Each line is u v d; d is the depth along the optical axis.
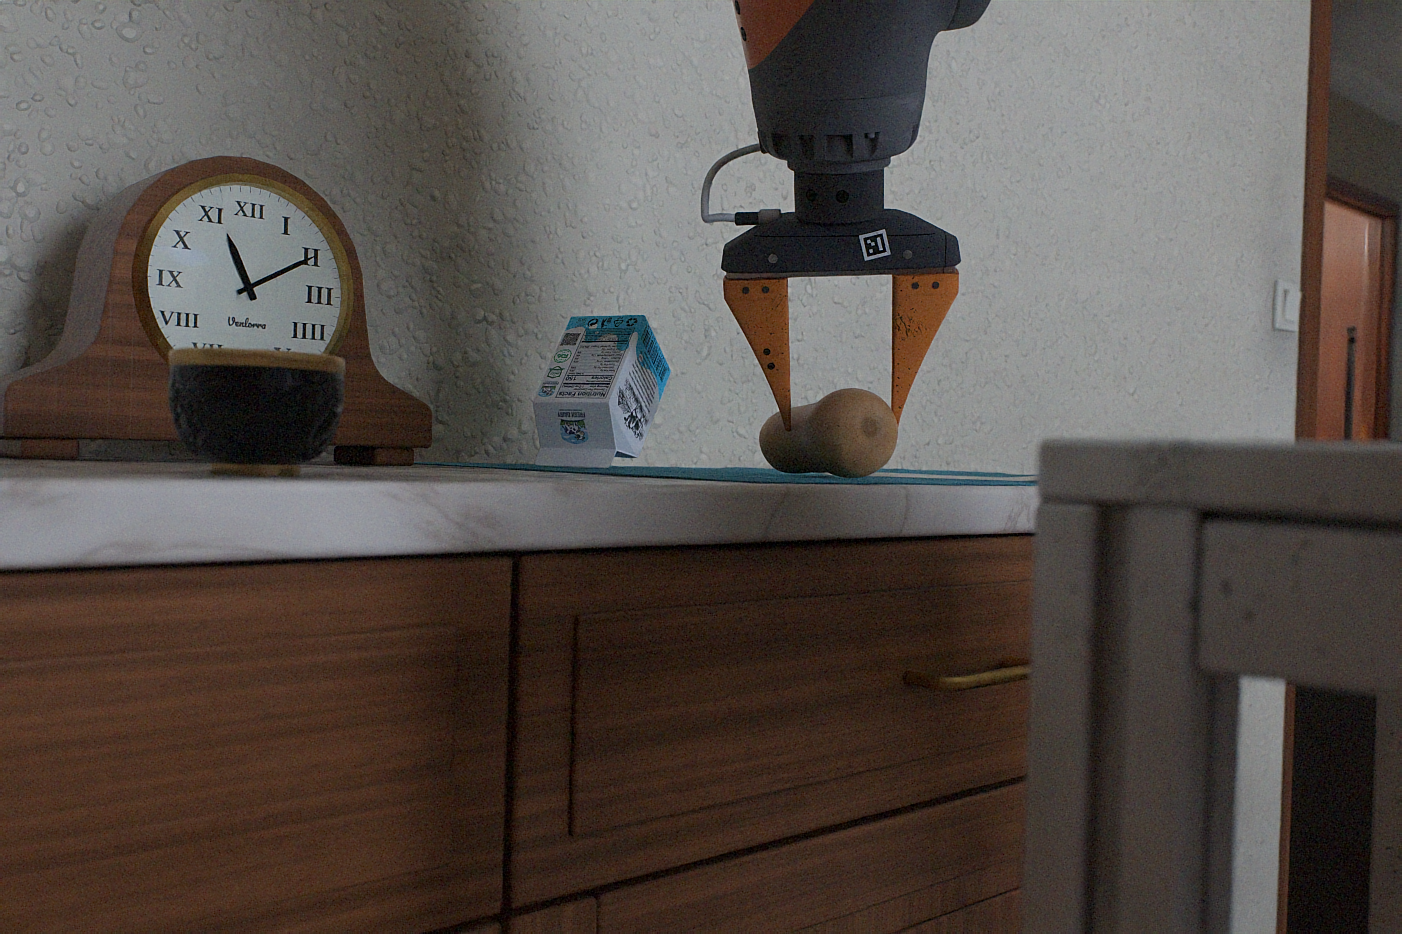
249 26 0.904
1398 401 6.089
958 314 1.476
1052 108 1.594
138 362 0.720
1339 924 1.235
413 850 0.529
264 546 0.474
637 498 0.595
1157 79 1.767
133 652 0.452
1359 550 0.275
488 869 0.560
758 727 0.665
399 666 0.522
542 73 1.074
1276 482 0.284
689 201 1.190
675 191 1.178
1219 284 1.910
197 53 0.880
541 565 0.574
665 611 0.619
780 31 0.709
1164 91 1.781
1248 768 2.028
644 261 1.156
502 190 1.051
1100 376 1.690
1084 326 1.660
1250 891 2.047
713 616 0.641
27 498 0.419
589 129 1.109
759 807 0.673
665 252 1.172
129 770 0.451
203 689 0.468
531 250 1.072
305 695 0.495
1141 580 0.303
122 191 0.770
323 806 0.502
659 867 0.627
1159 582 0.301
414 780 0.529
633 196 1.145
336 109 0.951
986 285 1.511
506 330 1.058
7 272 0.805
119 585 0.451
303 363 0.511
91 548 0.433
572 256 1.101
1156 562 0.301
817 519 0.679
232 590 0.478
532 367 1.077
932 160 1.435
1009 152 1.535
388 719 0.520
